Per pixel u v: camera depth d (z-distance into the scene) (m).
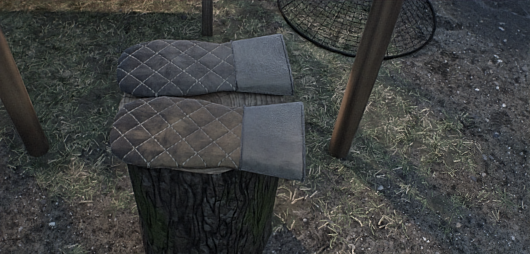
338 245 1.264
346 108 1.284
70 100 1.493
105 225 1.240
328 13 1.894
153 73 0.909
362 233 1.292
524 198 1.411
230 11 1.856
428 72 1.732
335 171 1.416
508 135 1.570
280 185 1.368
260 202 0.987
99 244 1.205
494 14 2.014
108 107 1.496
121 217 1.259
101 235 1.221
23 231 1.207
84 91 1.530
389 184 1.402
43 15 1.753
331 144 1.427
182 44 0.970
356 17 1.903
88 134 1.422
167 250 1.073
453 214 1.355
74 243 1.200
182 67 0.924
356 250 1.259
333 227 1.297
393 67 1.732
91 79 1.566
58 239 1.203
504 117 1.622
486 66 1.786
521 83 1.744
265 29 1.804
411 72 1.724
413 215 1.342
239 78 0.923
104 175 1.337
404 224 1.321
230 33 1.772
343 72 1.691
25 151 1.363
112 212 1.266
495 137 1.559
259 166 0.801
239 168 0.802
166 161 0.792
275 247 1.245
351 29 1.851
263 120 0.855
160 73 0.910
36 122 1.275
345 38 1.812
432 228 1.320
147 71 0.911
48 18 1.744
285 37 1.785
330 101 1.595
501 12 2.029
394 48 1.801
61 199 1.276
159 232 1.023
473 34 1.907
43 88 1.511
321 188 1.373
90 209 1.266
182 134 0.821
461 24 1.942
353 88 1.222
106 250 1.197
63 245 1.194
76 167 1.345
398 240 1.288
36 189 1.288
